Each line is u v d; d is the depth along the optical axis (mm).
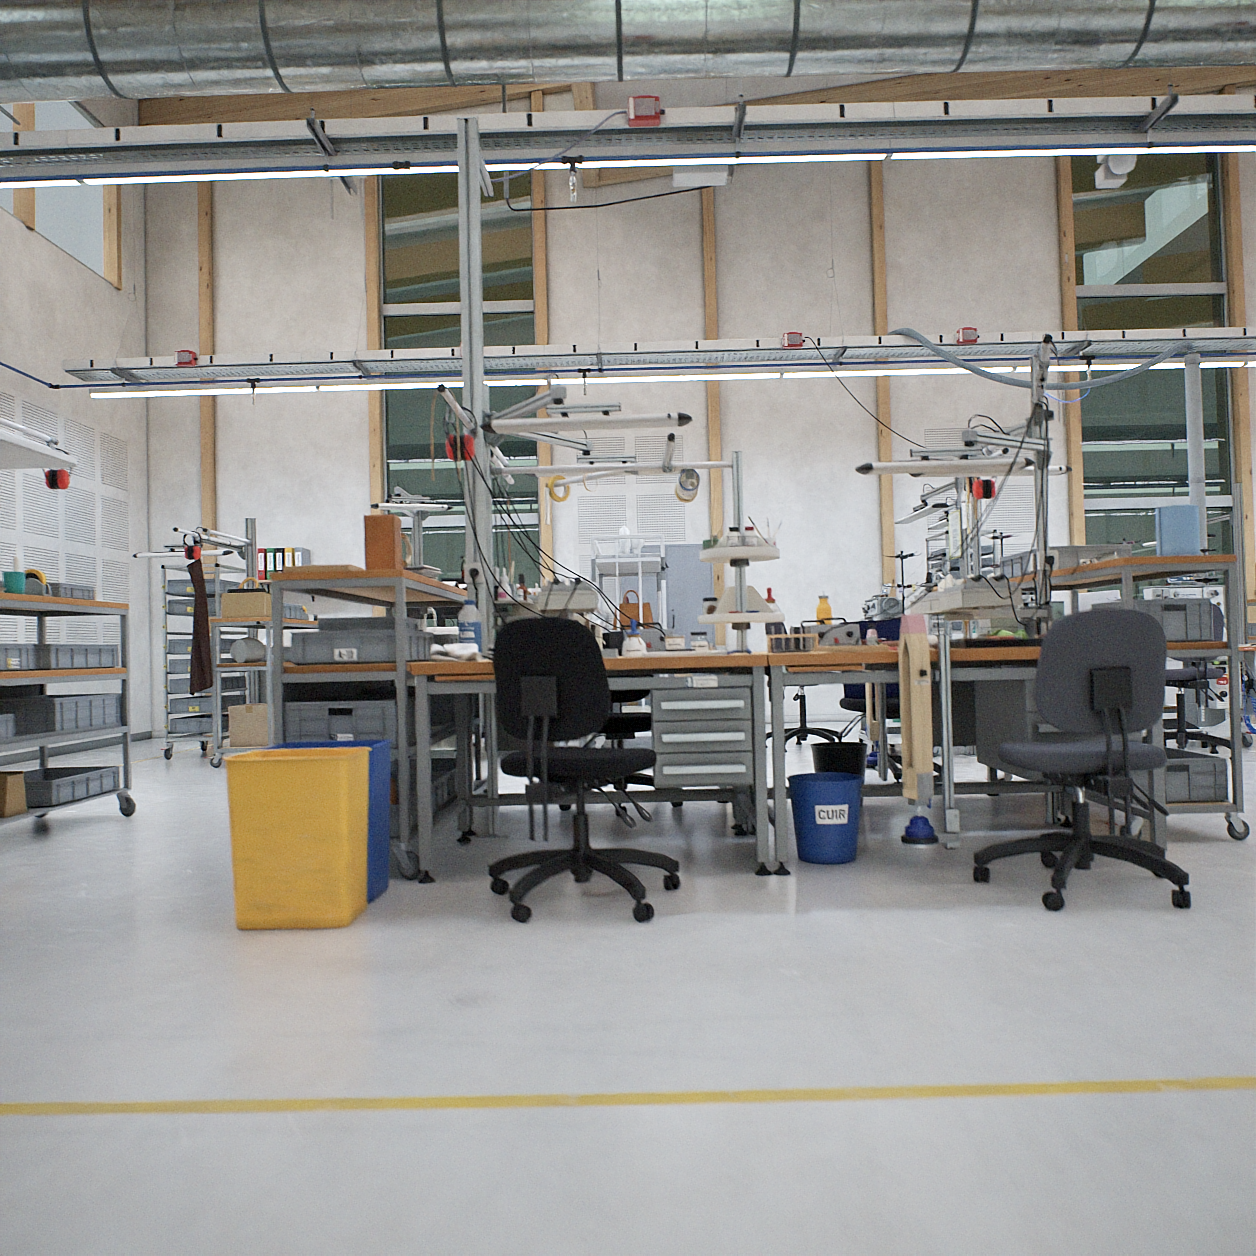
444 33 4921
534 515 10190
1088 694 2929
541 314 10132
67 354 8809
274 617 3495
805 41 4972
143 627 10068
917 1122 1627
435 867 3683
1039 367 3628
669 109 4762
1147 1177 1437
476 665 3433
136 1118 1707
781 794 3425
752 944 2631
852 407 10181
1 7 4885
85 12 4878
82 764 7722
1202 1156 1490
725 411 10192
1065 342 8170
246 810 2880
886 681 3434
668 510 10180
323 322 10247
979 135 4930
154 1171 1527
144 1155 1577
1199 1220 1325
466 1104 1735
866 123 4819
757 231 10223
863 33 4945
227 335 10254
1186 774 3829
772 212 10225
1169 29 4942
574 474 4743
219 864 3826
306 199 10272
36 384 8335
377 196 10262
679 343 8153
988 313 10185
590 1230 1346
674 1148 1564
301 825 2879
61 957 2656
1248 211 10180
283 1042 2035
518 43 4960
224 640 8126
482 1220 1376
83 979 2467
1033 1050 1899
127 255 9910
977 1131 1590
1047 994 2197
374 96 10168
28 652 4323
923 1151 1533
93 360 8196
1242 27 4936
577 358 8269
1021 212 10201
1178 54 5069
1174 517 3820
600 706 2919
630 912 2984
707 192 10139
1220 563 3768
